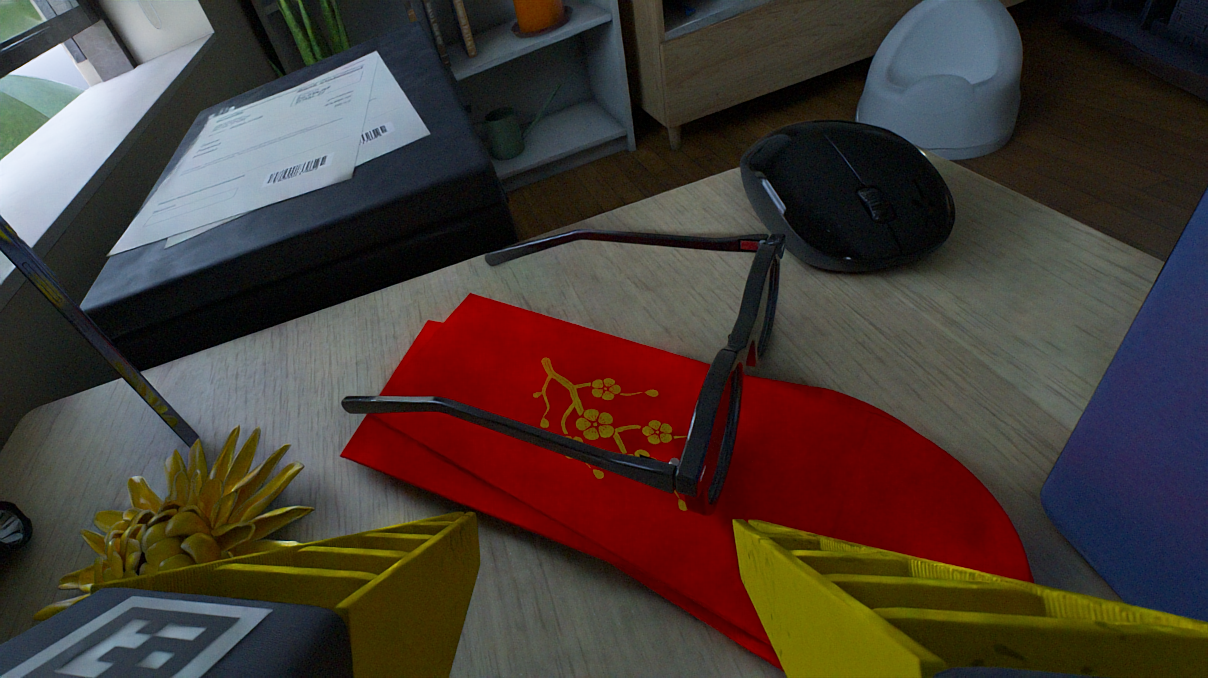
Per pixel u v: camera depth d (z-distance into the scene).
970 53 1.274
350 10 1.700
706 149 1.576
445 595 0.087
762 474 0.179
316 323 0.348
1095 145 1.121
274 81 0.703
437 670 0.079
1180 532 0.118
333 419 0.281
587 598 0.180
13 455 0.358
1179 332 0.108
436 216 0.359
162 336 0.403
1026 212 0.229
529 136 1.849
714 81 1.470
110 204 0.608
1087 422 0.133
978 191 0.245
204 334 0.404
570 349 0.244
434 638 0.079
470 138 0.375
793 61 1.451
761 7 1.370
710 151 1.562
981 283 0.213
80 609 0.060
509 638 0.180
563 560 0.192
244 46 1.320
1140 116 1.135
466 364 0.257
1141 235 0.951
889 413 0.190
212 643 0.051
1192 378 0.108
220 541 0.232
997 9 1.225
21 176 0.726
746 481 0.179
